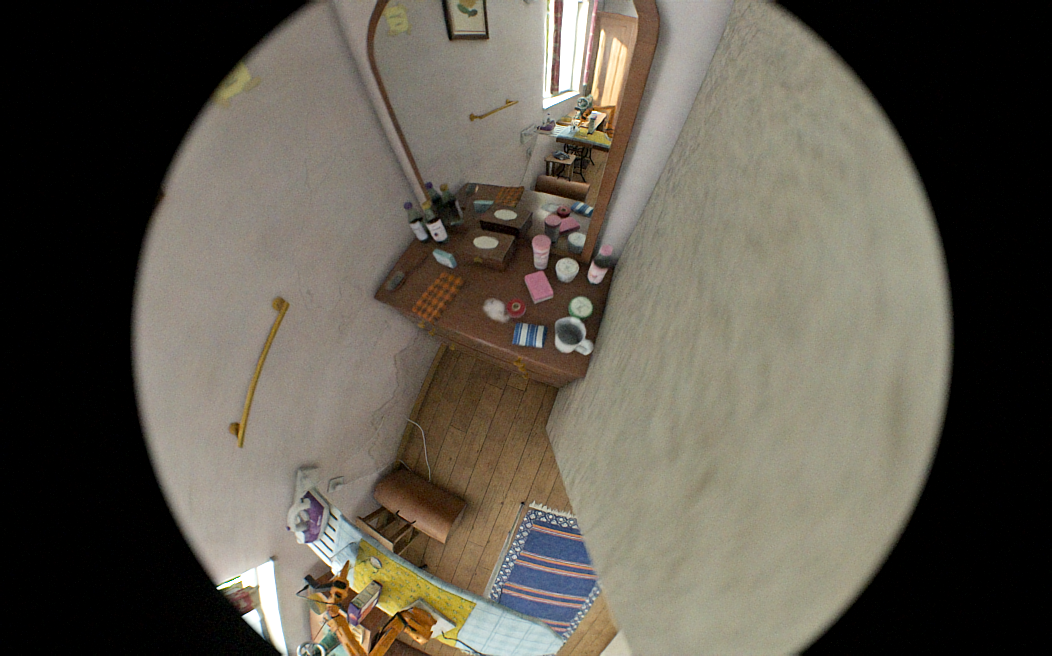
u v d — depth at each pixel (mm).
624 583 79
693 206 185
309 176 258
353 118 265
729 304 109
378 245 612
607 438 250
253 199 149
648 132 286
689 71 137
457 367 1387
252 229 177
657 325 225
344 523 338
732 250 112
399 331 905
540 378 1097
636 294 350
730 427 79
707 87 128
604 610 746
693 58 112
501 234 669
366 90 233
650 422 167
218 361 149
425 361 1220
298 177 231
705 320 134
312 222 333
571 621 706
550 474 1171
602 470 218
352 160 349
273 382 320
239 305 195
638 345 268
